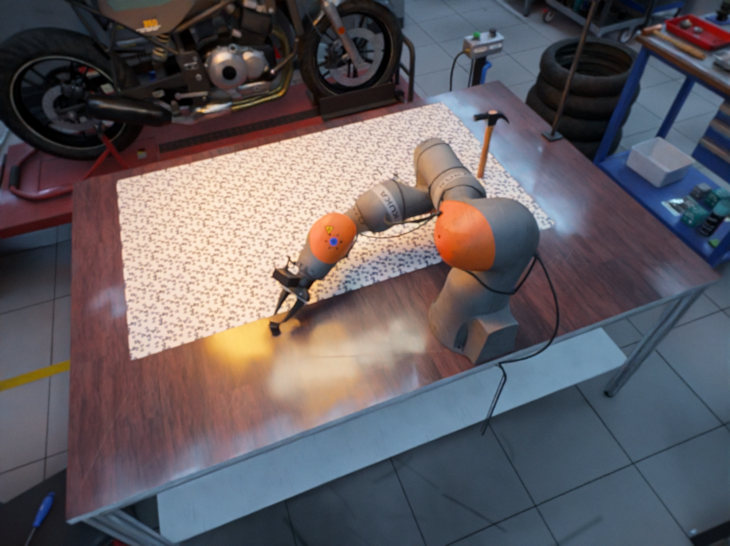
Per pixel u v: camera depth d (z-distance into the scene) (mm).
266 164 1923
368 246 1617
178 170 1918
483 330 1228
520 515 1834
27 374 2302
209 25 3976
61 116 2169
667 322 1672
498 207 1068
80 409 1281
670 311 1650
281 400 1274
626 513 1828
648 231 1613
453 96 2191
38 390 2247
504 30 4392
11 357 2367
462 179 1252
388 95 2752
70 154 2365
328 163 1912
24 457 2050
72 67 2154
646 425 2037
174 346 1394
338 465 1746
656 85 3704
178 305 1487
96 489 1149
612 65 3029
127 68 2215
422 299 1468
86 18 3655
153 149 2575
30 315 2526
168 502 1690
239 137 2616
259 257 1603
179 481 1170
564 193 1748
